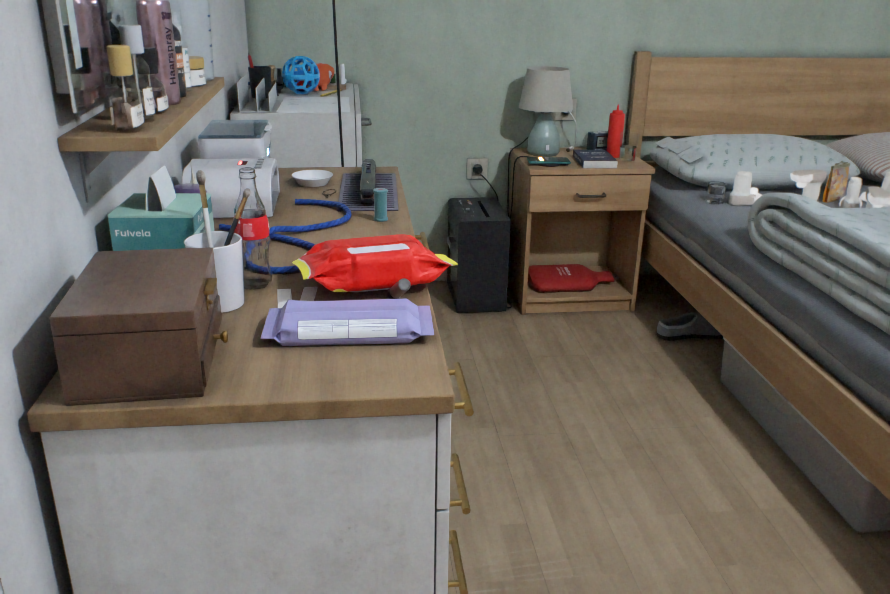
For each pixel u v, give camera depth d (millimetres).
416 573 1005
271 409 882
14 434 850
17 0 890
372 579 1000
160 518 931
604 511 1932
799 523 1902
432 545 991
